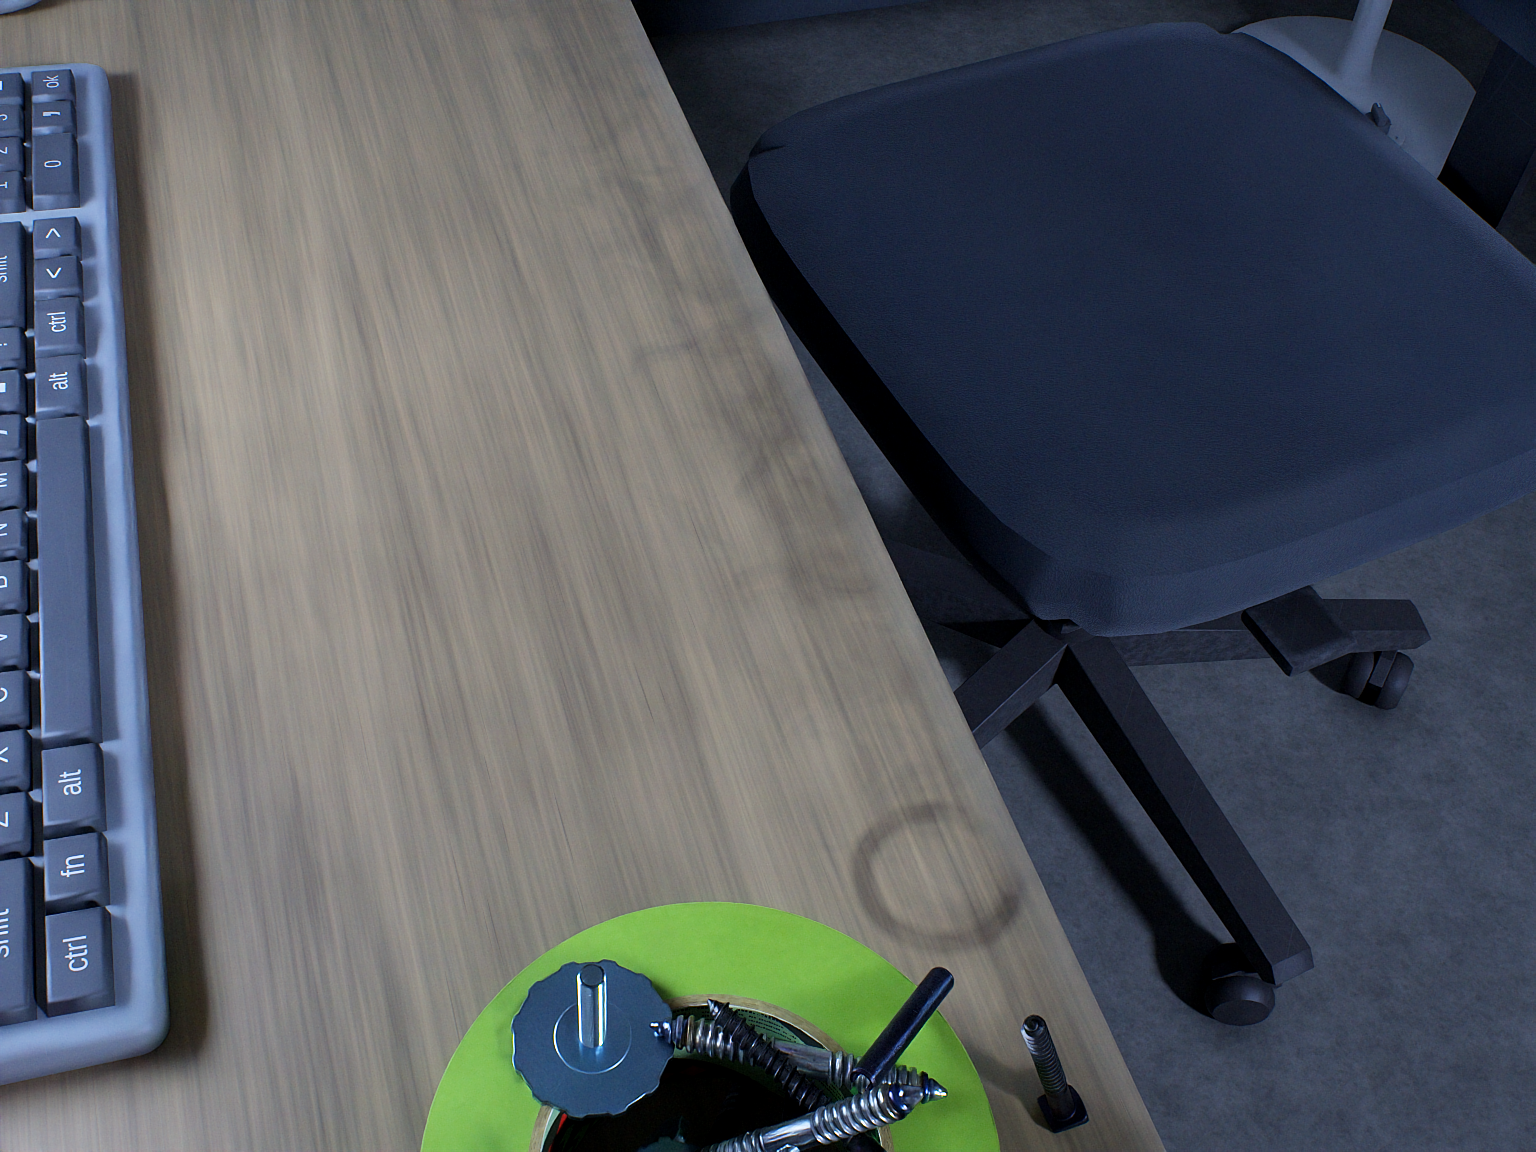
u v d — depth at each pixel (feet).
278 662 1.798
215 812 1.681
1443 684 4.962
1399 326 3.503
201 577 1.865
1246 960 4.171
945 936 1.635
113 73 2.431
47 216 2.158
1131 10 7.113
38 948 1.529
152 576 1.862
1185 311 3.528
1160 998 4.293
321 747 1.735
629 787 1.723
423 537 1.916
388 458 1.989
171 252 2.196
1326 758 4.778
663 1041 1.351
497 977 1.586
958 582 4.618
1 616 1.733
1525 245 6.262
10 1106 1.485
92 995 1.486
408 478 1.970
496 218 2.269
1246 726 4.834
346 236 2.232
